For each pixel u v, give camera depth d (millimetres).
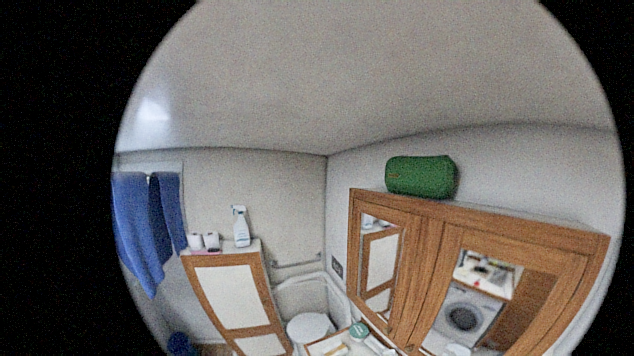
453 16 63
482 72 131
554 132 148
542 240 123
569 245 80
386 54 146
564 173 140
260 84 189
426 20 79
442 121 343
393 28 99
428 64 152
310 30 98
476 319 194
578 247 64
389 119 384
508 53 75
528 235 145
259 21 62
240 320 584
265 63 139
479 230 222
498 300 169
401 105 295
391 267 407
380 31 106
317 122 427
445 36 94
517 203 246
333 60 160
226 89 167
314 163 1100
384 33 108
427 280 302
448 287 262
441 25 80
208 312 426
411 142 508
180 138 312
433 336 266
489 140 296
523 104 151
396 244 393
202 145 520
